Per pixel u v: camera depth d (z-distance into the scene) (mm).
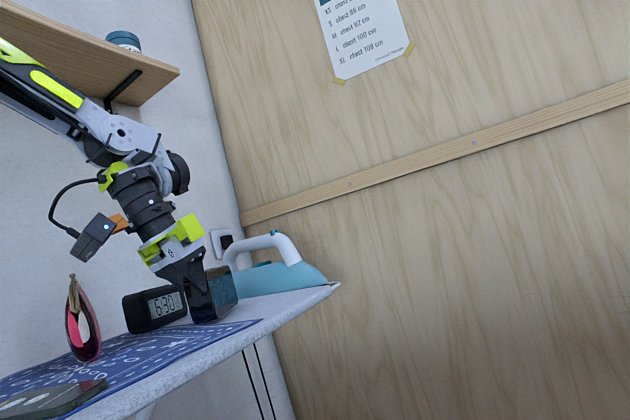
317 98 898
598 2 586
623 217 592
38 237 564
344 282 907
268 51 964
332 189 889
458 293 760
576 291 638
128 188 425
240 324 422
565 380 660
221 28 1048
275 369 1023
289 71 934
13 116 576
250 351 953
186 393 738
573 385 653
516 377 707
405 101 782
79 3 744
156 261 490
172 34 993
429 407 814
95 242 353
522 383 701
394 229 826
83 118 384
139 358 362
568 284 644
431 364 804
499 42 667
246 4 990
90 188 669
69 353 492
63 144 640
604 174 600
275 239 706
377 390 884
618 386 619
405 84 778
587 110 596
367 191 852
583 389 646
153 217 430
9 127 567
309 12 885
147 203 433
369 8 800
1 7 457
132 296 529
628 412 616
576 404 654
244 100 1024
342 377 936
